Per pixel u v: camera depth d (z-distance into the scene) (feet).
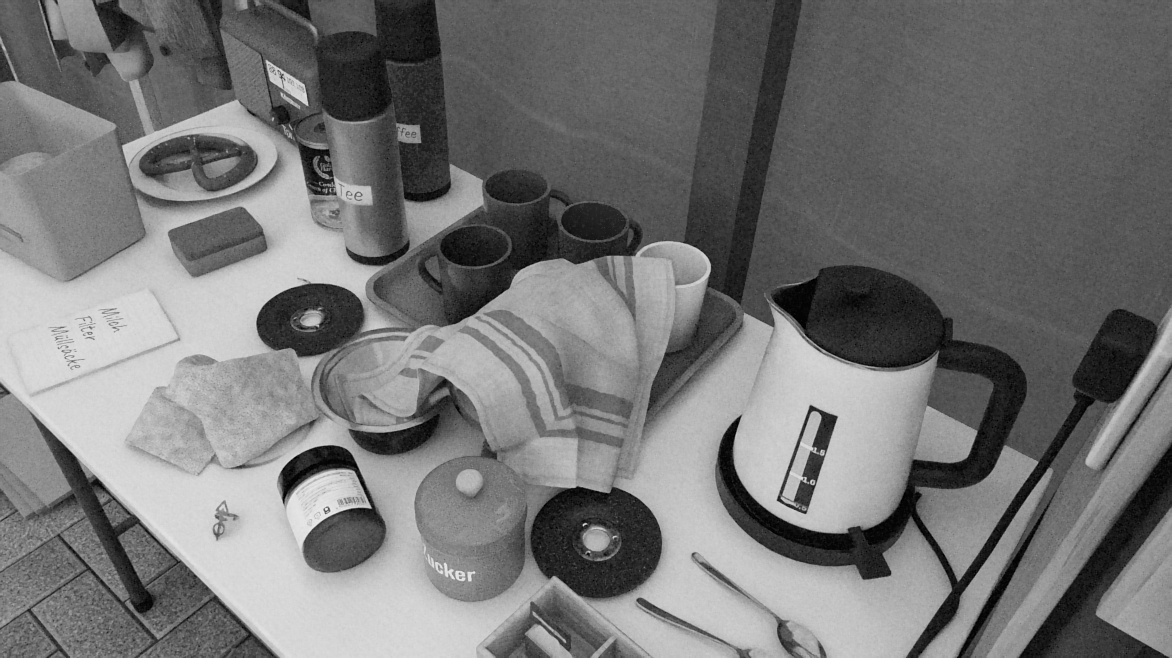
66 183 3.184
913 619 2.430
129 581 4.880
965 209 3.169
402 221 3.460
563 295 2.828
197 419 2.823
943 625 2.399
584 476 2.615
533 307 2.816
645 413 2.863
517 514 2.301
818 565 2.548
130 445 2.787
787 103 3.532
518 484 2.368
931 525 2.667
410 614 2.388
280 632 2.336
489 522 2.267
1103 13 2.590
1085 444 2.558
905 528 2.656
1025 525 2.684
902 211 3.348
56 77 8.230
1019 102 2.864
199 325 3.213
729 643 2.309
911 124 3.161
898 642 2.377
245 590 2.424
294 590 2.429
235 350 3.123
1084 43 2.661
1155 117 2.659
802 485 2.428
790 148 3.651
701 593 2.467
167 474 2.708
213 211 3.745
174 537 2.541
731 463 2.709
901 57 3.093
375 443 2.766
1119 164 2.789
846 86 3.340
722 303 3.322
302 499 2.402
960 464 2.513
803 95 3.480
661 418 2.953
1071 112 2.785
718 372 3.127
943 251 3.306
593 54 3.890
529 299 2.824
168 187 3.790
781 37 3.100
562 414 2.418
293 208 3.782
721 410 2.990
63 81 8.172
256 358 2.813
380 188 3.282
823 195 3.633
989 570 2.556
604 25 3.781
